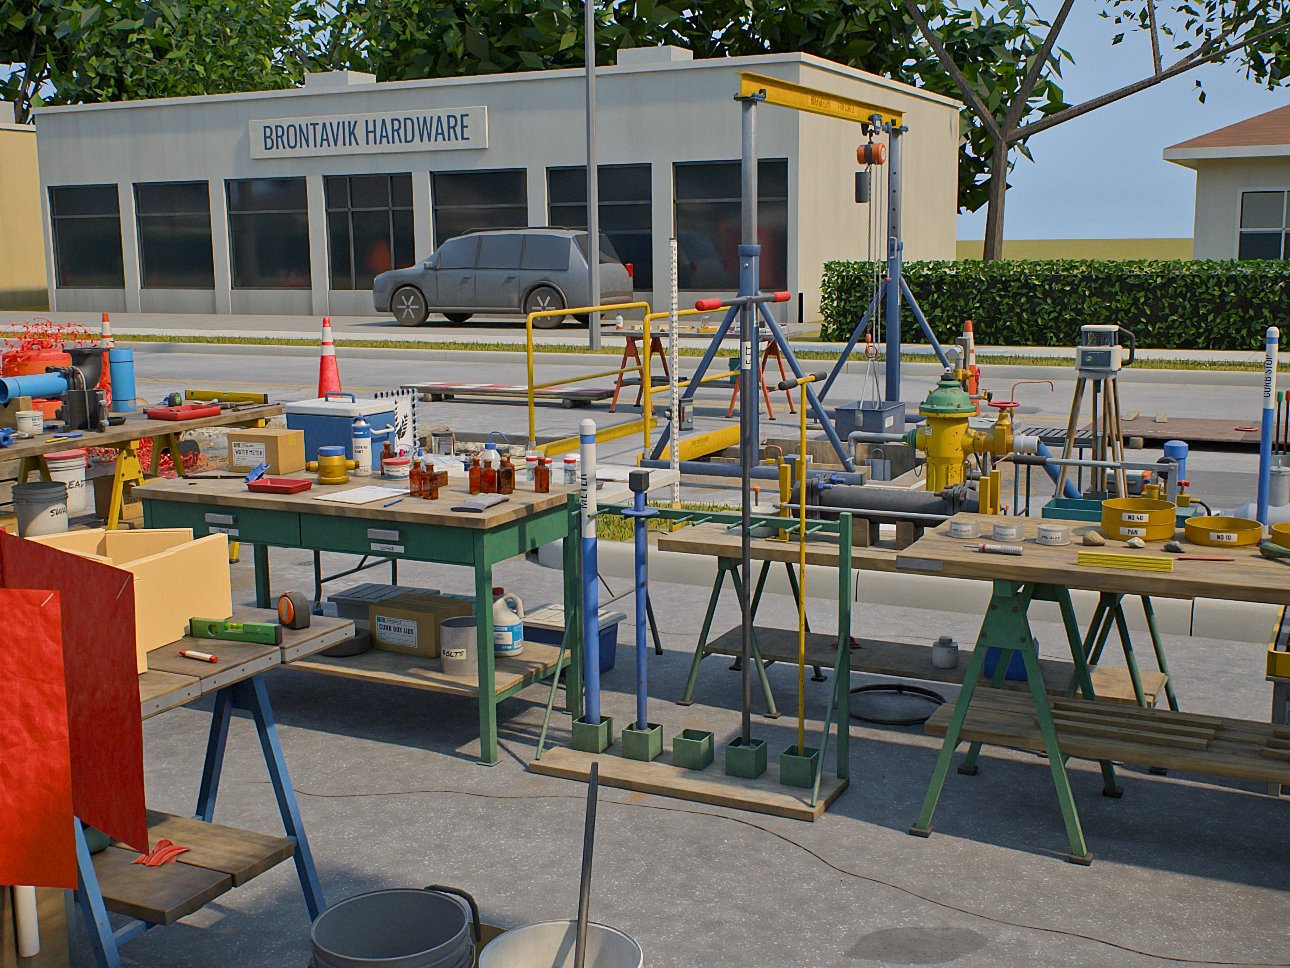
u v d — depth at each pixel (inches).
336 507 188.19
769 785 173.13
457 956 109.35
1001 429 287.88
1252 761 149.21
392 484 200.95
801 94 399.46
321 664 196.97
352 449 224.92
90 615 88.09
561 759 182.67
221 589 133.79
